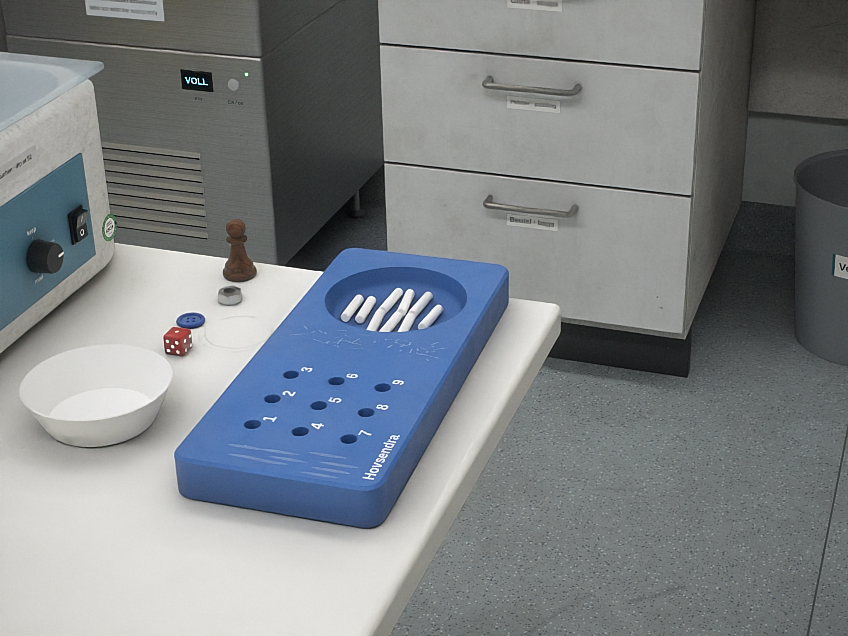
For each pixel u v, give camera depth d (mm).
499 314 1113
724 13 2367
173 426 997
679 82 2236
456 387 1018
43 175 1089
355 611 823
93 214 1161
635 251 2385
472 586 2053
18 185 1060
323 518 895
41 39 2641
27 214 1072
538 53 2290
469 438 976
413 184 2464
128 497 925
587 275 2433
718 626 1968
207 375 1056
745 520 2174
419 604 2021
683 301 2396
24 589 847
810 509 2195
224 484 906
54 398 1016
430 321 1080
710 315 2733
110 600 836
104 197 1176
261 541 882
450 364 1002
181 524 899
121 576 855
